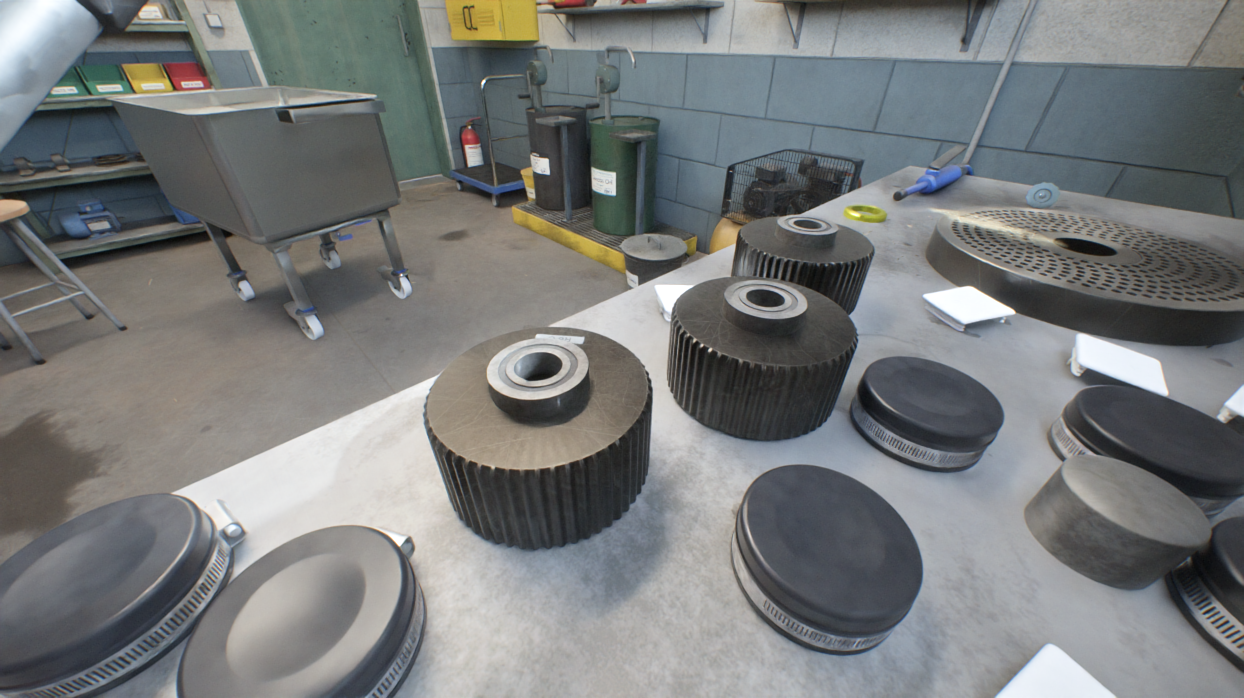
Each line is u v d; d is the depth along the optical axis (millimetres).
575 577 212
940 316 407
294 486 256
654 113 2546
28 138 2406
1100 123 1353
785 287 302
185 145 1473
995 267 420
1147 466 233
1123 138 1331
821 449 278
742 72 2087
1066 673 168
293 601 174
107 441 1437
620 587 209
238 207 1493
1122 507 198
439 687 177
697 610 200
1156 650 187
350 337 1931
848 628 172
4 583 178
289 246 1689
